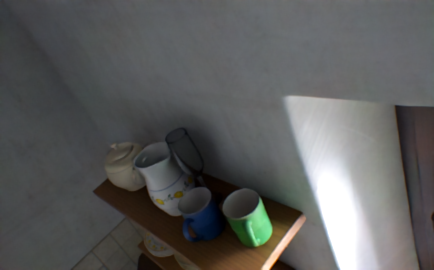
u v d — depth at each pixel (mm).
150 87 886
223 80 649
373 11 383
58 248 1503
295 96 579
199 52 647
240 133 731
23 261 1424
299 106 593
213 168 946
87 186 1532
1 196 1326
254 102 625
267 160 727
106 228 1631
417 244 935
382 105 698
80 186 1511
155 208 967
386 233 864
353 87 460
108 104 1209
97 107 1321
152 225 917
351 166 716
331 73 469
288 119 597
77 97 1420
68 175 1468
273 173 745
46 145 1388
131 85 971
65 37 1067
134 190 1071
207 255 769
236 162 824
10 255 1389
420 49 377
